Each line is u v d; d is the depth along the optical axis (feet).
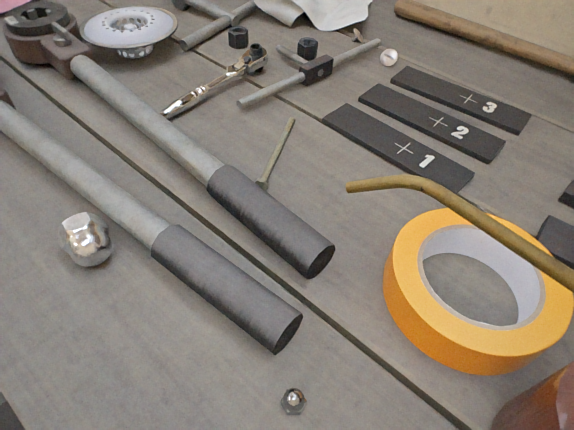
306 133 1.358
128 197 1.016
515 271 0.968
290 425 0.776
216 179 1.063
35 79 1.519
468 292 0.982
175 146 1.156
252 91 1.509
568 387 0.597
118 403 0.790
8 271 0.974
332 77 1.586
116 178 1.190
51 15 1.519
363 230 1.097
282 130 1.364
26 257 1.002
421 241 0.951
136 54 1.619
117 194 1.016
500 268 1.008
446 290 0.984
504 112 1.436
